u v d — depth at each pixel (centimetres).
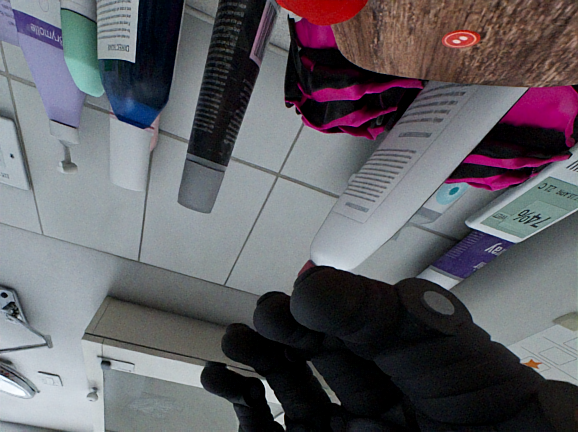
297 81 15.1
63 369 76.8
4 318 59.3
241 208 34.1
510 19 6.3
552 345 26.2
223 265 41.5
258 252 39.0
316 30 13.0
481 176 15.9
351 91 12.6
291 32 14.2
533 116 13.2
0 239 42.2
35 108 27.7
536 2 5.7
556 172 21.2
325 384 47.5
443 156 10.6
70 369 76.4
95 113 27.6
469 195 30.5
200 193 20.6
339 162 29.1
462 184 24.5
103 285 48.3
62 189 34.2
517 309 29.4
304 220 34.6
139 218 36.5
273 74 24.1
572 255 26.3
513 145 14.0
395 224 12.8
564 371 25.1
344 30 8.9
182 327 48.9
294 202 32.9
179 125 27.7
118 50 13.4
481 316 32.5
